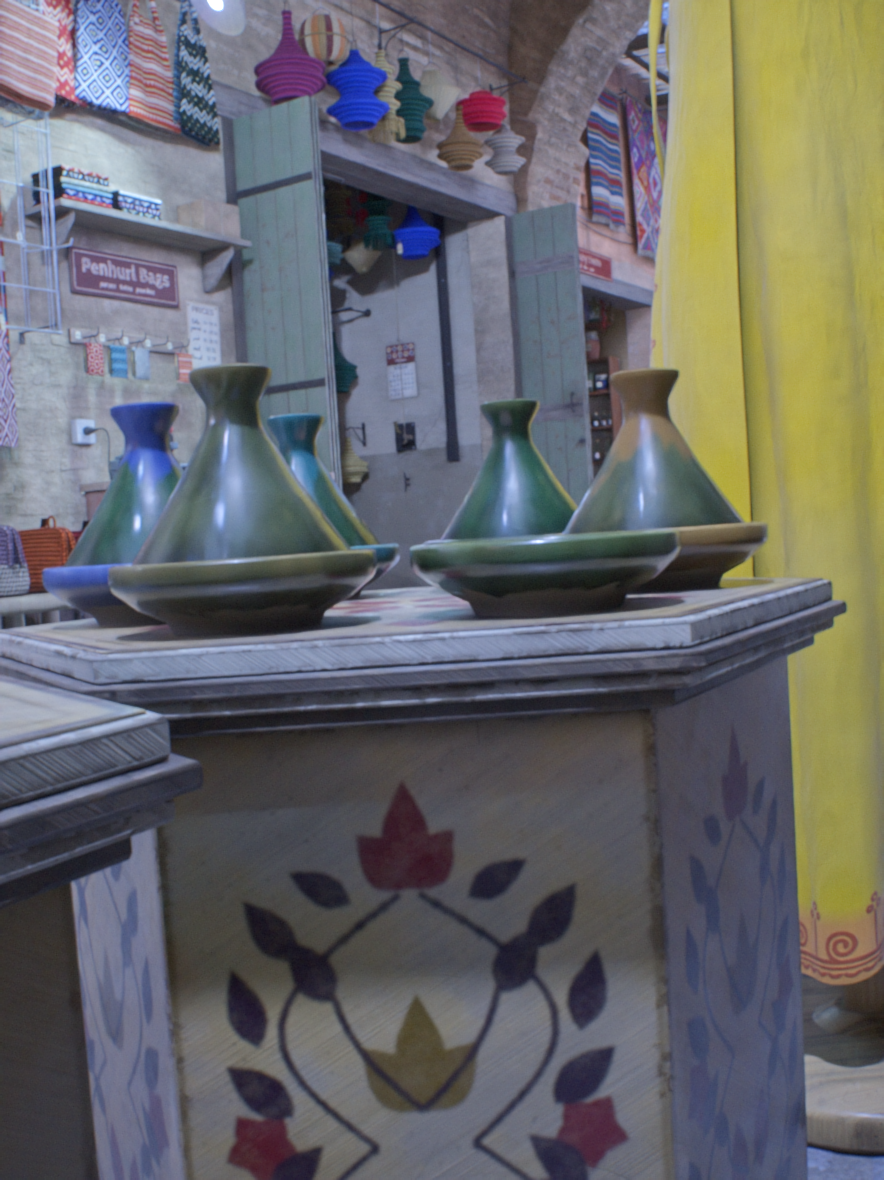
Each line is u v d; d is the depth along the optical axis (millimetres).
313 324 5130
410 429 7764
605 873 475
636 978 476
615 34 7465
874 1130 1028
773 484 1046
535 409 732
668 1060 478
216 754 475
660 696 459
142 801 264
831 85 1004
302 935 477
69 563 612
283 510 500
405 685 446
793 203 1000
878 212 1009
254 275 5286
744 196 1035
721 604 493
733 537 585
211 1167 482
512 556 471
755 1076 571
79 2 4533
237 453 506
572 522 625
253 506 495
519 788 473
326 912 477
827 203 998
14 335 4366
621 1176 480
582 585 481
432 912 476
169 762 280
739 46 1028
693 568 591
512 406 722
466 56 7031
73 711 285
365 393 7934
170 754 291
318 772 474
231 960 478
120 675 453
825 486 1011
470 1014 478
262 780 475
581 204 9798
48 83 4046
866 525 1025
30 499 4401
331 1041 479
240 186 5294
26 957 268
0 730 261
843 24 1006
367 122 5877
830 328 999
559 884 475
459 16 6914
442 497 7681
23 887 253
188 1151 482
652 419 617
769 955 593
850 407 1008
